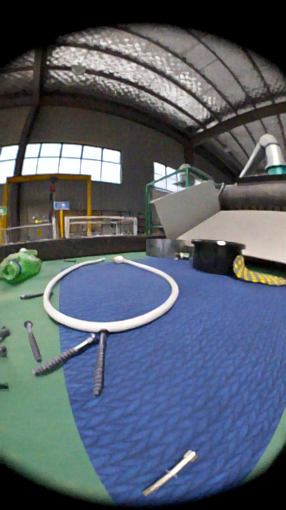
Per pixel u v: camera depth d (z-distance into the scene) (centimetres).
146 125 536.4
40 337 7.4
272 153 71.6
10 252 27.2
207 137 545.4
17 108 181.8
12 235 355.9
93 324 8.2
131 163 571.8
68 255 37.1
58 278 17.6
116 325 8.4
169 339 7.9
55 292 14.9
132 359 6.3
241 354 5.6
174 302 12.1
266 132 352.5
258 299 11.7
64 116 329.5
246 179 44.5
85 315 10.3
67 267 25.6
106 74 192.4
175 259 33.0
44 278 19.7
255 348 5.7
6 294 12.5
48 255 33.8
